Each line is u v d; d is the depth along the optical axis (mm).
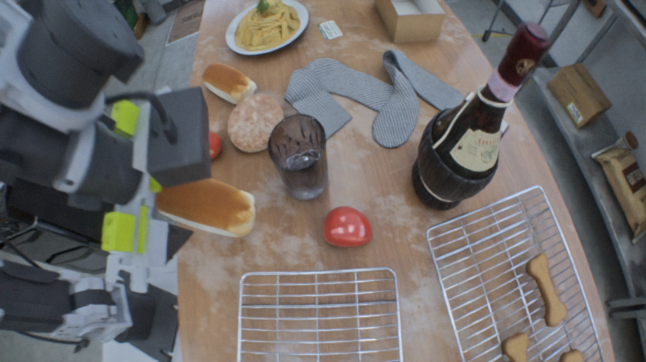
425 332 303
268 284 309
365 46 503
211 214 267
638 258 866
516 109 429
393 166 394
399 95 428
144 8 2023
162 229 211
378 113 426
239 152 420
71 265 983
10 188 504
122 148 166
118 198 172
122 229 164
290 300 329
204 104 187
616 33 1010
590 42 1227
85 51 88
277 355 279
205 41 555
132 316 348
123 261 189
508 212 355
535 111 1517
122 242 163
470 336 271
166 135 148
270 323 319
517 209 355
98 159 142
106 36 96
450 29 523
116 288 349
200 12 2188
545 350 274
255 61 505
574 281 304
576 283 277
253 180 398
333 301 326
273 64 497
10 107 80
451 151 258
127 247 167
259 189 392
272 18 485
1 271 153
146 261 192
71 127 105
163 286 435
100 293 287
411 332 305
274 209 378
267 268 347
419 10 550
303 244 357
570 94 1167
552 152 1388
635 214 875
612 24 994
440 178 280
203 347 308
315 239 359
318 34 527
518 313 299
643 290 800
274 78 481
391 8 466
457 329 301
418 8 552
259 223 371
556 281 308
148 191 197
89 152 136
